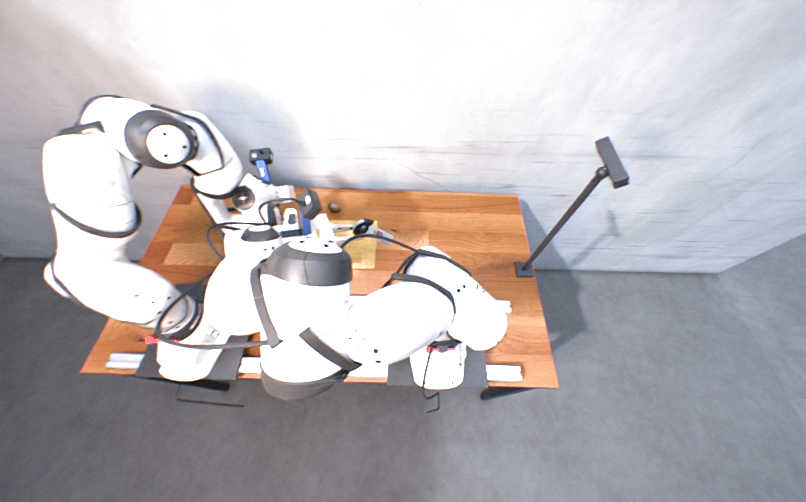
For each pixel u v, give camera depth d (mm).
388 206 1226
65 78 912
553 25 766
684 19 749
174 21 775
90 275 580
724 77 871
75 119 1038
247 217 863
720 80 879
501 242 1144
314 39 805
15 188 1364
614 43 799
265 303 363
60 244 544
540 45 807
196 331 816
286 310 347
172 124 532
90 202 512
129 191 563
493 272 1079
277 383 365
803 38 780
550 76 878
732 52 813
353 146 1117
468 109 976
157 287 601
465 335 566
